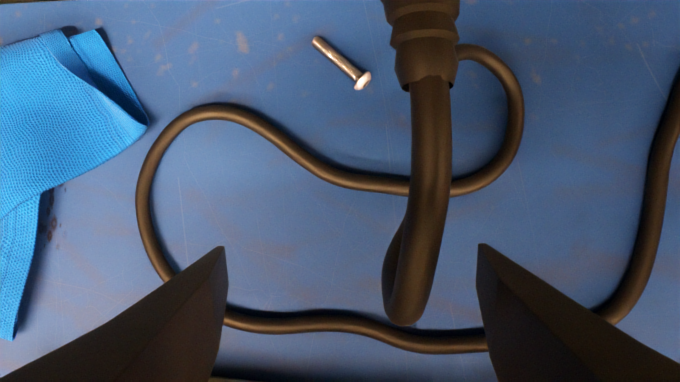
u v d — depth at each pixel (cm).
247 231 25.4
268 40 28.0
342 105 25.9
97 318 26.1
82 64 29.8
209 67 28.5
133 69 29.7
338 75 26.4
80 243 27.6
